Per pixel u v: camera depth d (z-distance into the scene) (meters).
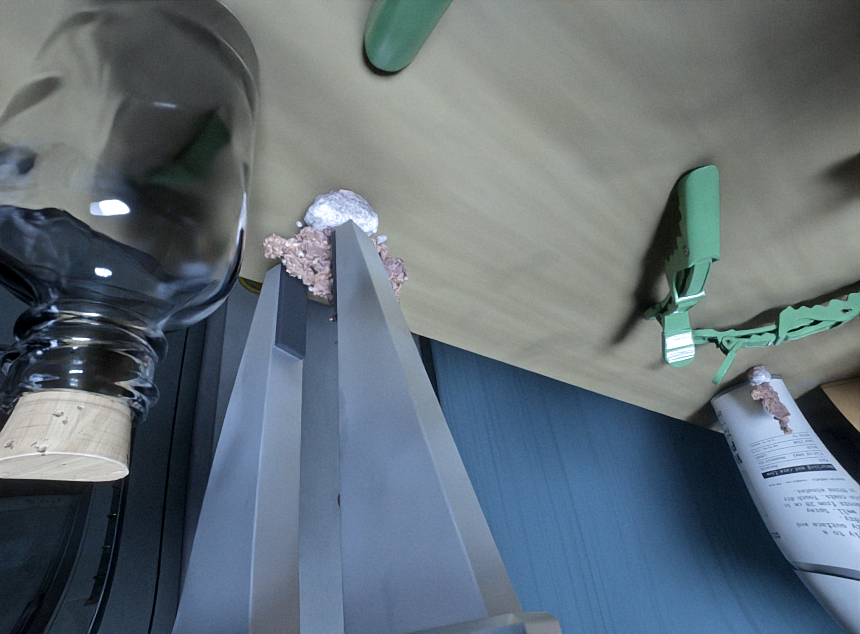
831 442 0.651
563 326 0.257
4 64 0.107
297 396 0.121
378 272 0.121
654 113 0.140
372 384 0.094
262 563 0.090
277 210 0.157
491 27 0.113
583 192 0.167
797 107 0.145
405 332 0.108
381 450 0.084
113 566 1.024
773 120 0.147
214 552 0.095
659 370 0.338
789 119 0.148
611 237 0.192
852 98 0.146
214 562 0.094
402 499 0.077
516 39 0.116
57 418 0.053
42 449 0.051
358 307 0.109
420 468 0.078
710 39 0.121
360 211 0.149
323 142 0.136
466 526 0.072
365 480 0.083
